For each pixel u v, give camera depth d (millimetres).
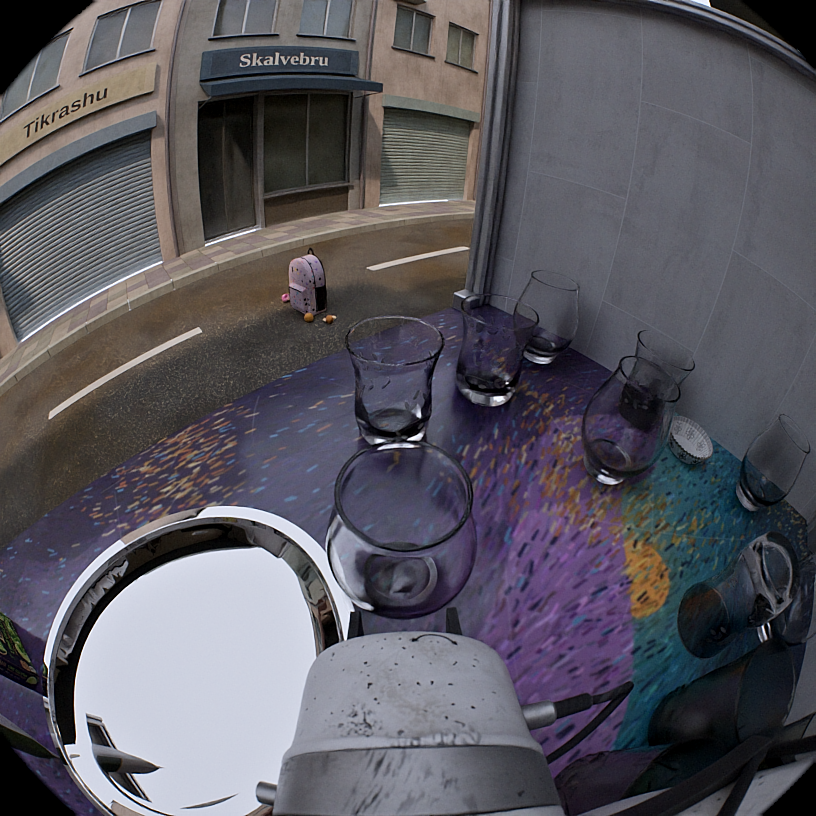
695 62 129
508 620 217
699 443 351
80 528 215
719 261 275
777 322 239
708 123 182
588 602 225
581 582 238
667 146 245
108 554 190
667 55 150
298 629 202
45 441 1419
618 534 270
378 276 3318
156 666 151
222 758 114
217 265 3462
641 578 236
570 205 391
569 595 230
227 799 87
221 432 332
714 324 316
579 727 149
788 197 151
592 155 326
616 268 391
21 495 1062
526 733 67
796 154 103
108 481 263
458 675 86
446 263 3747
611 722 147
